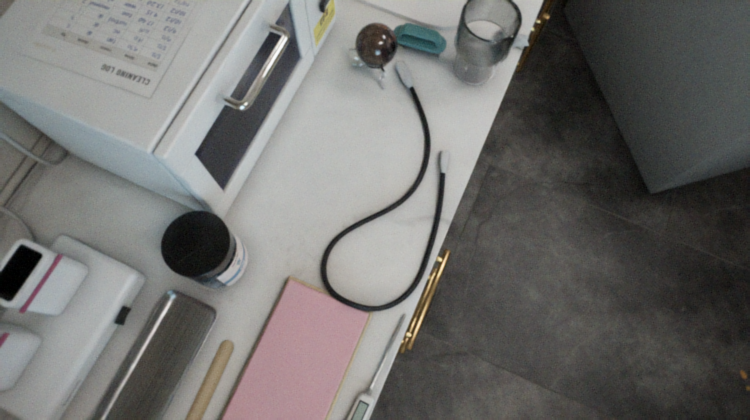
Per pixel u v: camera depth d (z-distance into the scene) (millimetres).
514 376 1465
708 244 1606
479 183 1653
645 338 1508
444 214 689
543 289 1547
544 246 1590
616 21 1598
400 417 1423
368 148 718
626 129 1688
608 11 1624
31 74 495
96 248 663
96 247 663
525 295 1540
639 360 1488
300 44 674
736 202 1654
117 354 622
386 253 670
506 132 1714
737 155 1454
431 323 1507
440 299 1530
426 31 740
